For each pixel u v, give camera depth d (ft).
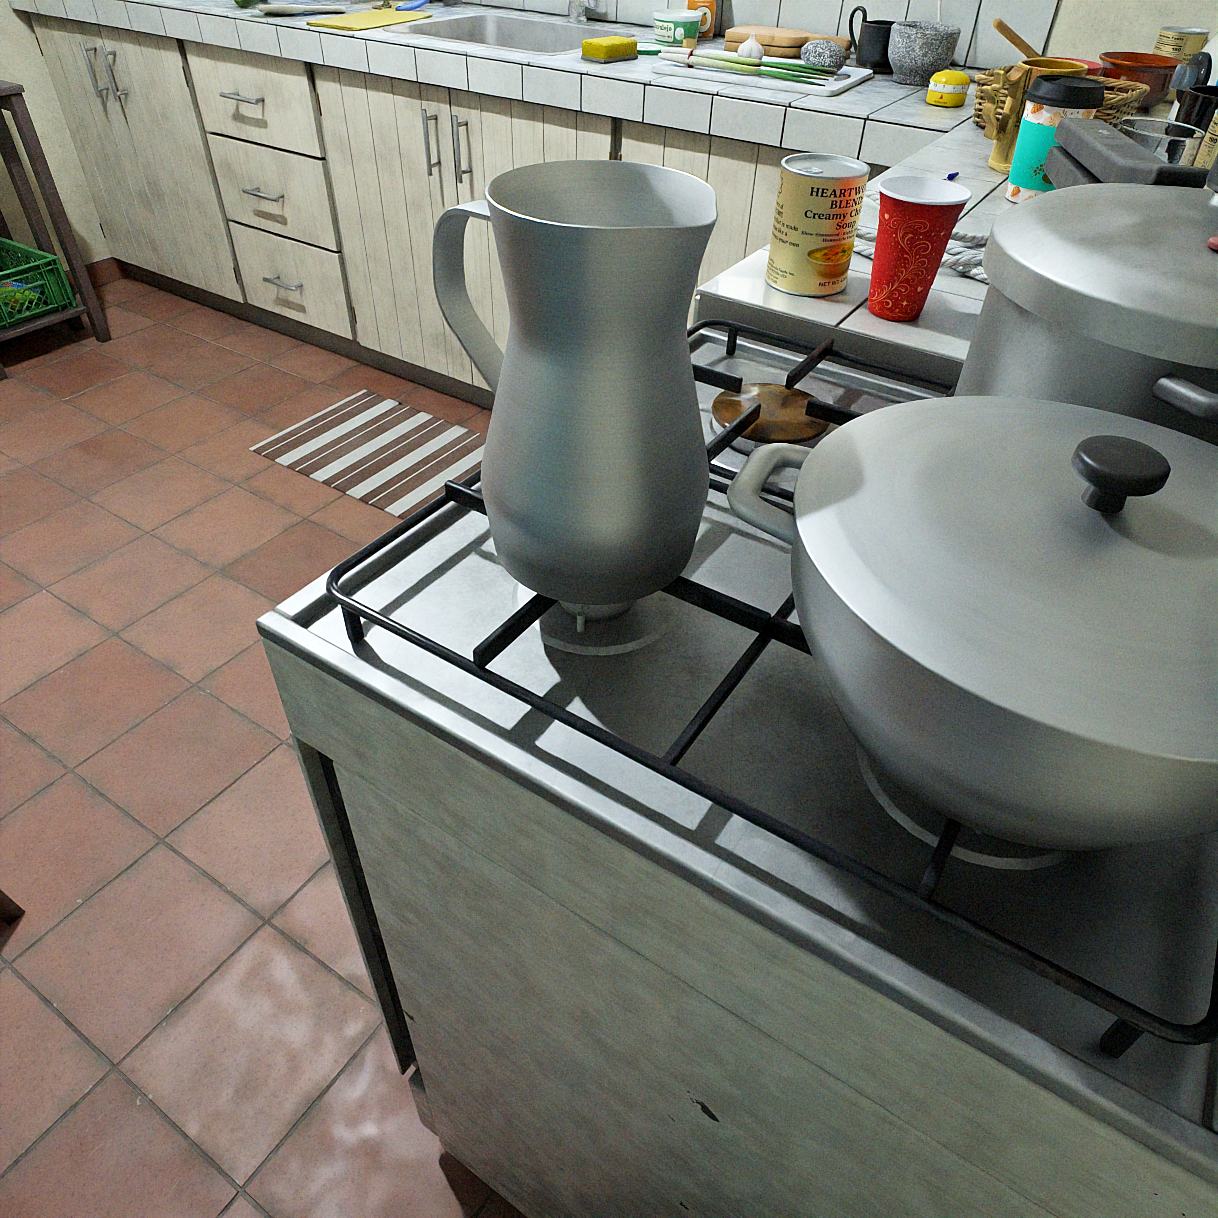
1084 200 1.643
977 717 0.958
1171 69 4.914
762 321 2.747
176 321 9.541
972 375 1.786
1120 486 1.061
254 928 4.230
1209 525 1.115
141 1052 3.783
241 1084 3.697
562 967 1.763
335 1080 3.723
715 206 1.234
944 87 5.001
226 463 7.388
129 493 7.009
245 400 8.234
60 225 8.305
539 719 1.546
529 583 1.568
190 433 7.746
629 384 1.329
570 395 1.333
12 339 9.084
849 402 2.493
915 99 5.222
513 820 1.527
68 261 8.550
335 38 6.579
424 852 1.839
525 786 1.435
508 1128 2.689
